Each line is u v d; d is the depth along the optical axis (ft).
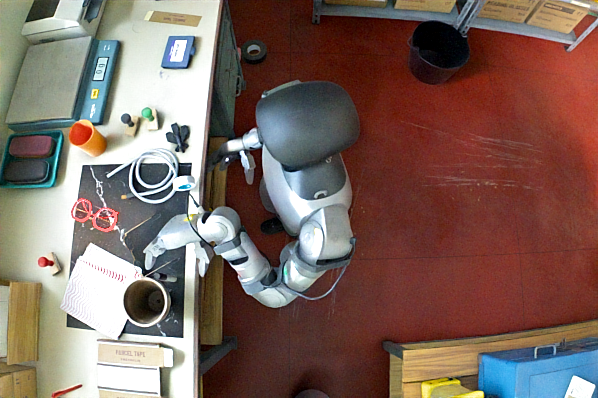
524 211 5.883
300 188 2.074
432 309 5.469
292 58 6.570
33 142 3.075
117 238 3.005
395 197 5.921
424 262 5.657
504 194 5.957
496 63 6.662
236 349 5.298
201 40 3.526
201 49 3.496
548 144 6.227
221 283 4.767
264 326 5.393
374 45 6.678
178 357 2.771
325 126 1.514
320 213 2.061
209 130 3.304
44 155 3.089
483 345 3.968
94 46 3.338
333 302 5.495
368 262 5.653
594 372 3.049
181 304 2.878
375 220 5.822
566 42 6.574
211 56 3.473
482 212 5.872
